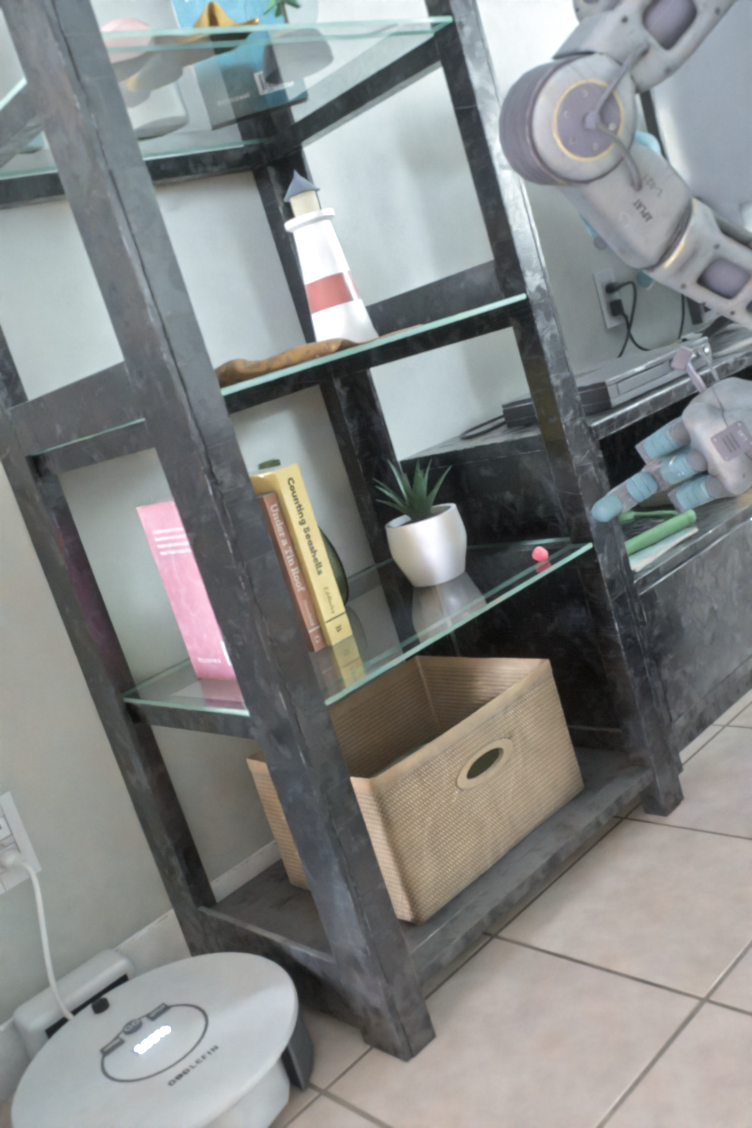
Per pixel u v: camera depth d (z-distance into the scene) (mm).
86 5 950
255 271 1636
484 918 1250
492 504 1673
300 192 1375
